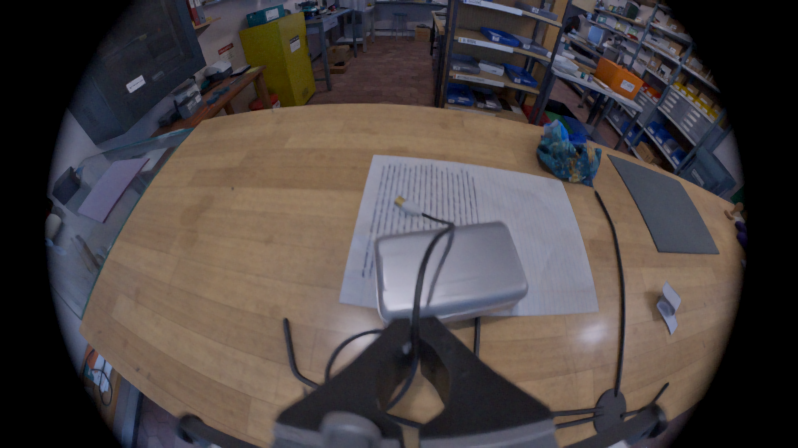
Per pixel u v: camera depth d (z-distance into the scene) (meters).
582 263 0.242
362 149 0.344
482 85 1.504
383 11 3.759
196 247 0.247
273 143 0.360
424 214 0.262
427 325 0.117
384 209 0.282
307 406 0.063
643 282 0.222
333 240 0.259
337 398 0.068
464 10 1.058
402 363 0.105
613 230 0.267
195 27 0.749
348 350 0.196
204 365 0.170
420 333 0.110
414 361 0.121
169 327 0.185
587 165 0.296
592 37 2.476
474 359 0.085
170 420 0.659
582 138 0.345
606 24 2.007
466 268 0.187
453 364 0.084
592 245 0.258
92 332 0.150
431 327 0.114
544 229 0.270
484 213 0.281
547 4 0.931
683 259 0.238
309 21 1.695
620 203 0.305
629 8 1.430
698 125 1.009
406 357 0.107
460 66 1.161
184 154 0.365
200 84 1.157
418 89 2.452
